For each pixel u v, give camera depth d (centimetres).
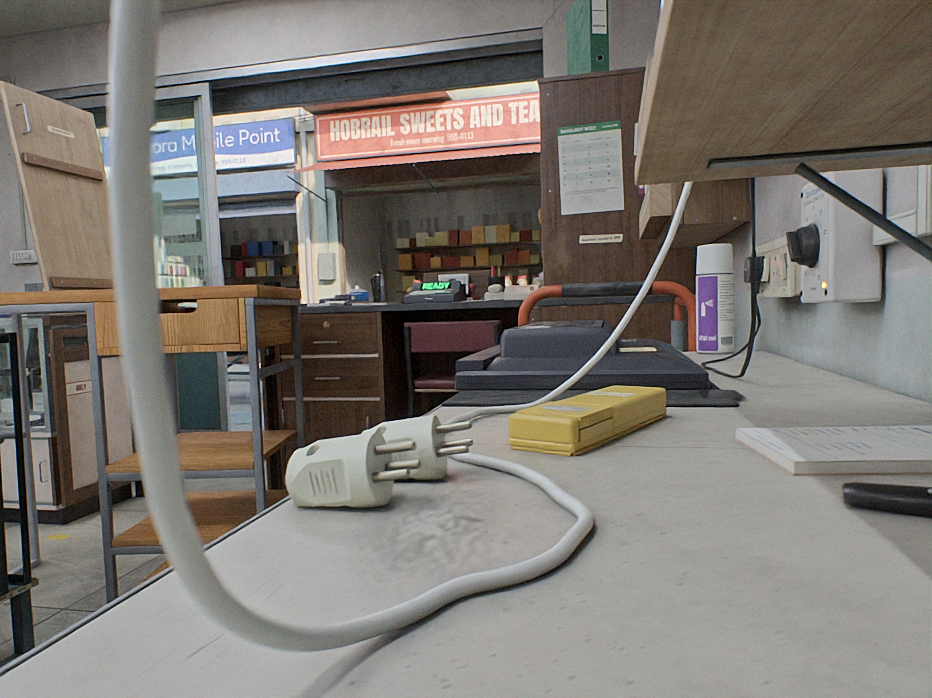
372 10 396.3
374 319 242.4
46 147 286.8
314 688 17.5
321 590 23.7
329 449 33.1
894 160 49.3
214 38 420.9
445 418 59.6
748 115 35.8
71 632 21.2
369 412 245.6
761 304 127.4
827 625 20.0
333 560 26.5
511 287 249.3
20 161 272.2
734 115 35.8
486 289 277.5
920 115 37.0
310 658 19.1
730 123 37.4
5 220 467.8
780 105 34.2
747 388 72.9
